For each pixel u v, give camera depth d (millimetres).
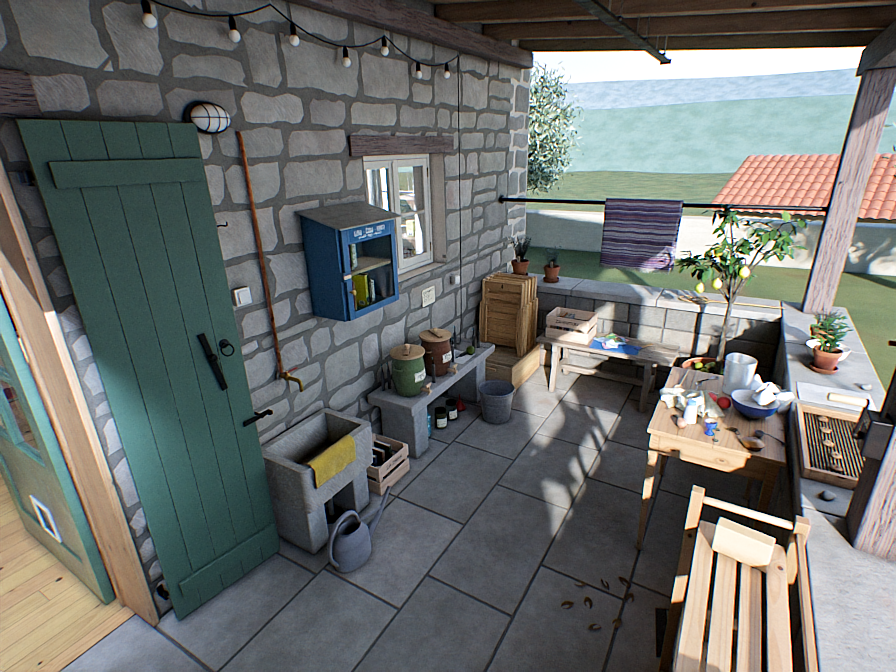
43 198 1536
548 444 3455
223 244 2183
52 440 2008
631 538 2624
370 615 2231
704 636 1555
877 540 1479
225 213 2174
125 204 1707
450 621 2193
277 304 2507
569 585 2356
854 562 1472
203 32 1956
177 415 2006
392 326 3396
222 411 2157
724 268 3487
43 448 2020
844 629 1275
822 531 1587
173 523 2093
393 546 2609
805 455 1889
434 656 2047
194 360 2011
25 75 1515
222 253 2189
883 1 2183
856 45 3231
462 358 3757
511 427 3673
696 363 3646
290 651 2084
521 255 4560
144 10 1716
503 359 4271
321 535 2590
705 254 3374
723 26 3010
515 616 2209
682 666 1132
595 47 3993
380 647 2089
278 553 2590
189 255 1908
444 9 3168
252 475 2351
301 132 2456
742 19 2955
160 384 1927
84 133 1580
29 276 1618
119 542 2061
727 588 1323
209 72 2006
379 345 3312
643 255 3989
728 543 1408
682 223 8586
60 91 1602
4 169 1513
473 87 3759
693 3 2512
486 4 3026
